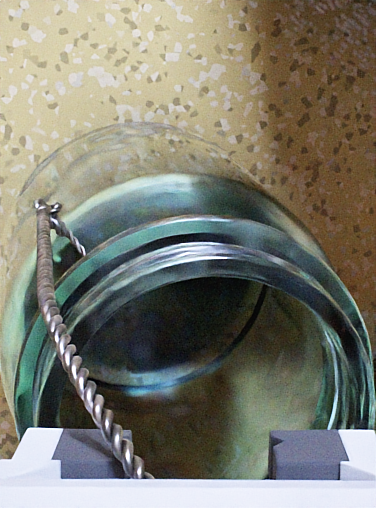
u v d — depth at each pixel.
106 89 0.347
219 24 0.348
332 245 0.371
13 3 0.337
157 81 0.349
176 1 0.344
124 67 0.346
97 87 0.347
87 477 0.150
